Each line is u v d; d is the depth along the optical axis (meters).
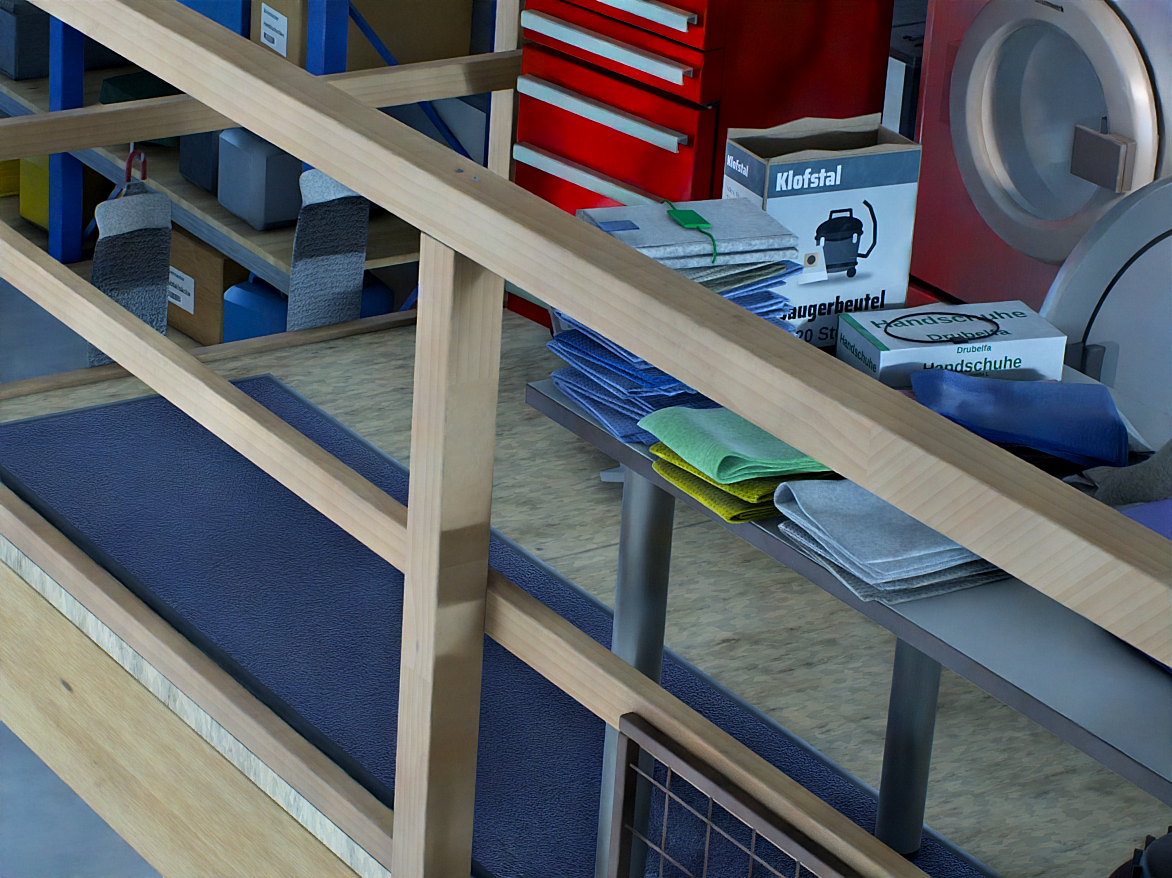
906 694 4.155
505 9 5.867
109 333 4.566
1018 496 2.946
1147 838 3.629
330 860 4.289
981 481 2.973
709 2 5.288
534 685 4.643
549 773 4.412
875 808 4.369
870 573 3.334
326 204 5.729
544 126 5.644
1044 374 3.877
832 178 3.842
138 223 5.488
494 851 4.206
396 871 3.999
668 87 5.394
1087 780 4.497
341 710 4.534
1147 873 3.553
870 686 4.717
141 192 5.502
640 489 3.777
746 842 4.275
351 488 4.078
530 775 4.404
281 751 4.351
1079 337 4.668
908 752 4.183
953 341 3.821
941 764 4.515
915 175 3.895
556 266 3.483
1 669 5.216
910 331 3.849
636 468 3.659
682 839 4.272
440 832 3.939
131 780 4.879
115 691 4.751
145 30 4.170
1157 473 3.529
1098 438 3.659
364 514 4.058
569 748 4.480
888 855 3.333
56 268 4.715
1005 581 3.401
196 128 5.502
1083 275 4.628
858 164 3.851
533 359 5.787
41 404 5.467
